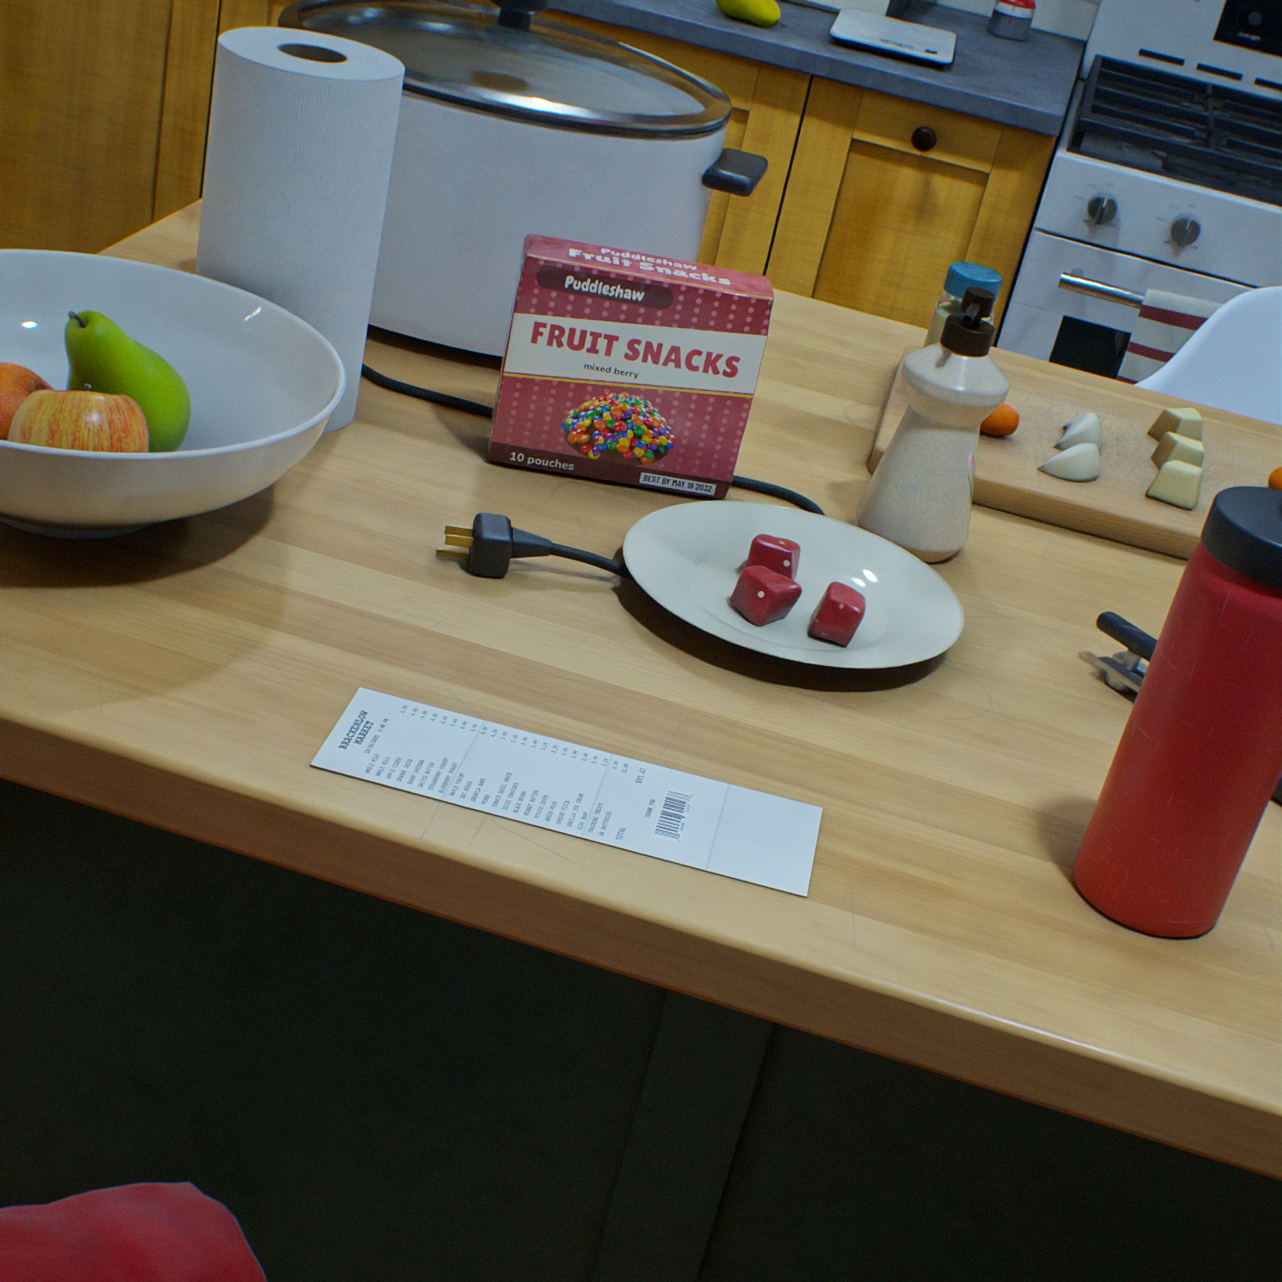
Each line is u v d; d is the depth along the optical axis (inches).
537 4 55.85
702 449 50.74
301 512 46.49
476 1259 55.95
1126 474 56.81
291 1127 55.45
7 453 38.27
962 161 106.82
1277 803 43.44
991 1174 50.35
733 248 111.92
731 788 39.50
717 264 112.54
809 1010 35.51
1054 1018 35.03
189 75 115.17
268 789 36.46
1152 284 105.29
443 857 35.98
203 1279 37.53
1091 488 55.31
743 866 37.21
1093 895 38.26
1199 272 106.13
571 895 35.68
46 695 37.71
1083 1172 49.65
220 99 46.78
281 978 53.17
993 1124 49.67
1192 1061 34.71
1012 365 66.11
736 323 49.10
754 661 44.44
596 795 38.36
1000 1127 49.65
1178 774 36.33
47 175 120.44
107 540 43.48
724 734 41.39
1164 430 59.56
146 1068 55.81
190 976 53.92
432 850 36.00
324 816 36.25
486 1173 54.45
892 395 58.76
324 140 46.38
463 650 42.32
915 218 109.06
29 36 116.81
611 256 49.40
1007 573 51.32
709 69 107.92
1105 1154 49.25
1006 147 105.95
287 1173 56.27
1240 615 34.74
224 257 48.04
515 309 48.78
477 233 54.33
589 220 54.38
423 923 51.21
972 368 48.62
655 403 50.08
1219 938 38.30
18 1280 34.62
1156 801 36.75
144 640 40.14
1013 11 119.30
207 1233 38.53
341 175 47.02
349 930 51.90
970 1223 51.20
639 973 36.05
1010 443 57.15
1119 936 37.69
